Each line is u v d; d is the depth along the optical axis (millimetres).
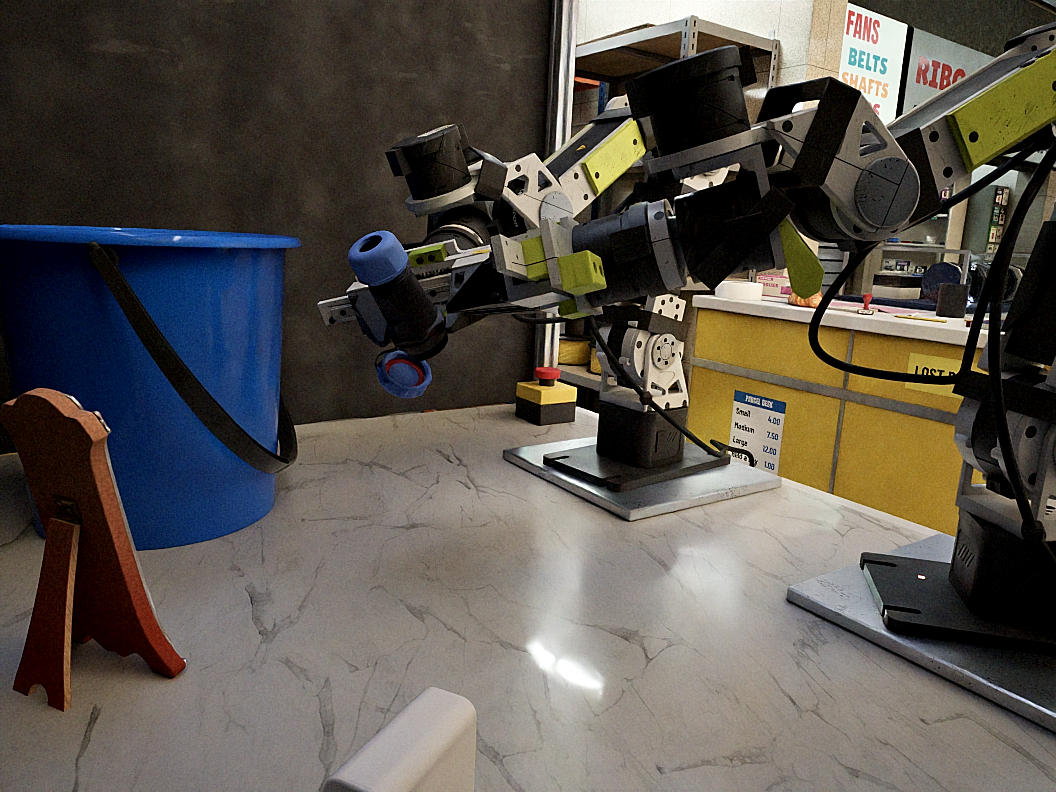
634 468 876
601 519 775
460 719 334
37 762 393
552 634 547
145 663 486
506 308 544
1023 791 407
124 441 621
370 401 1136
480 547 692
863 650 545
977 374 558
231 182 975
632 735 440
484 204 725
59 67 846
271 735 424
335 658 503
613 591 618
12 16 812
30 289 591
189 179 940
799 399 2374
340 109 1031
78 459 423
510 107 1176
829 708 474
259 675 480
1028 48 517
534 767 409
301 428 1060
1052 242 542
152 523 645
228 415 615
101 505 431
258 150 981
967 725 463
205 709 443
